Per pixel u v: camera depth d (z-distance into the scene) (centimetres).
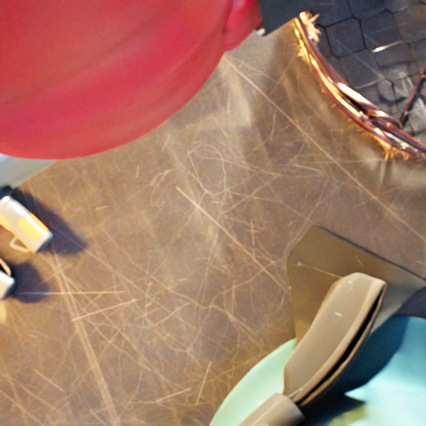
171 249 78.0
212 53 21.0
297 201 78.1
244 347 77.7
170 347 77.7
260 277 77.9
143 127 22.0
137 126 21.5
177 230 78.0
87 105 17.8
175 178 78.2
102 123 19.3
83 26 12.4
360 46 78.6
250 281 77.9
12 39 11.7
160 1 13.6
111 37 13.5
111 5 12.3
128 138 22.5
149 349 77.7
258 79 78.5
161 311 77.8
